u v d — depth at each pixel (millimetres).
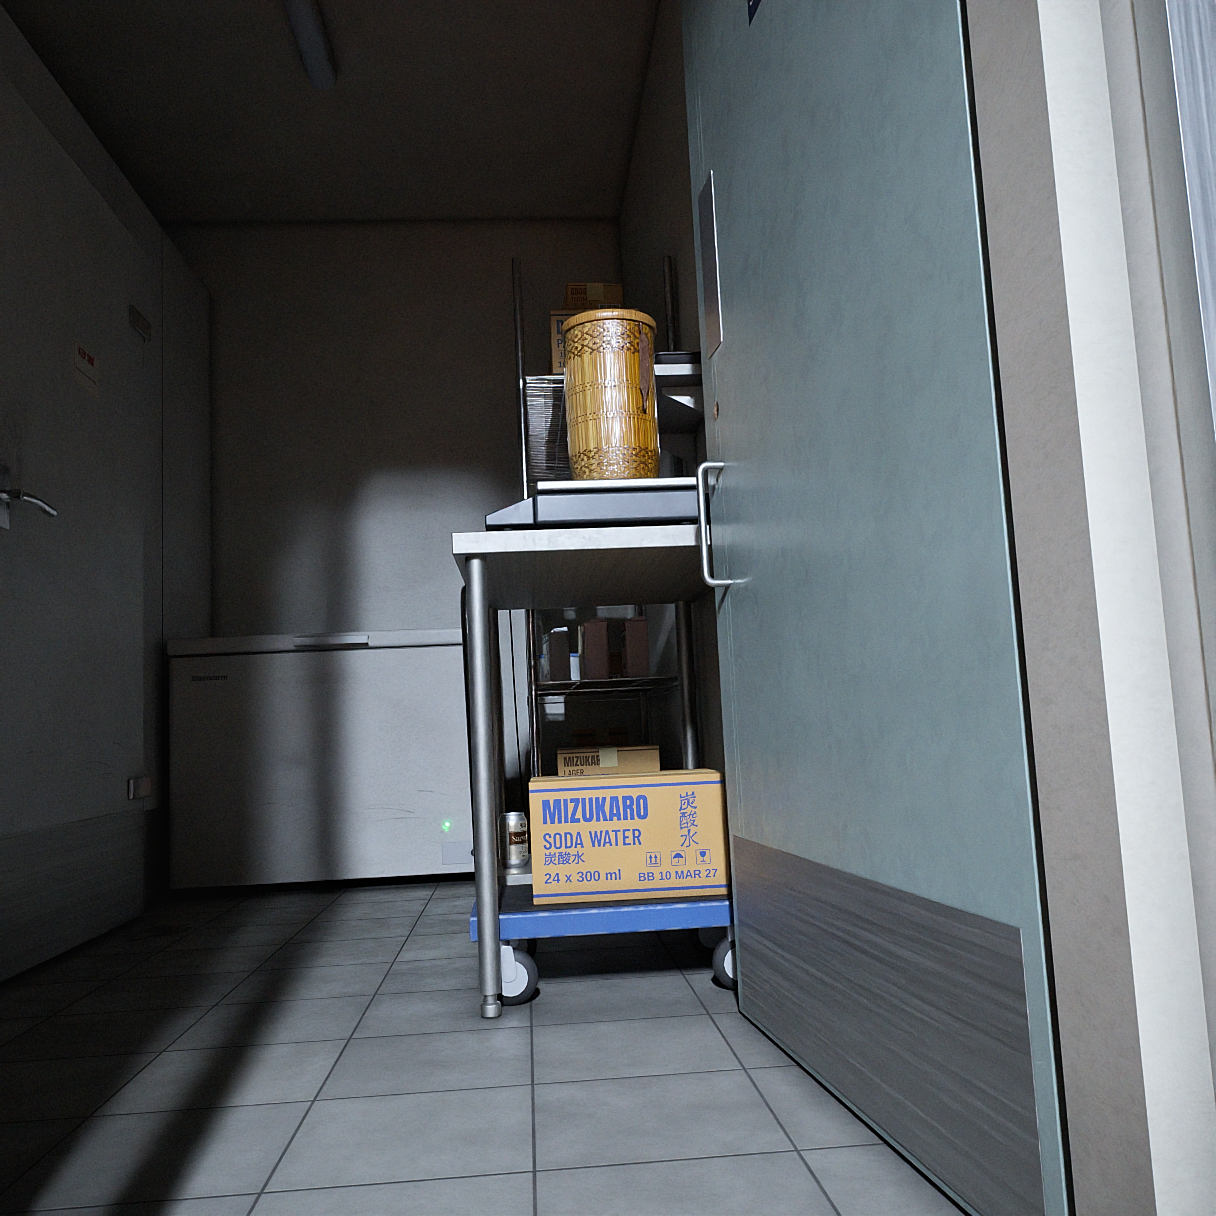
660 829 2027
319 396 4328
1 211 2424
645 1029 1752
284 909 3198
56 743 2602
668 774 2094
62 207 2758
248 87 3487
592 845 2019
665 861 2021
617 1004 1919
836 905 1355
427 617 4258
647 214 3602
